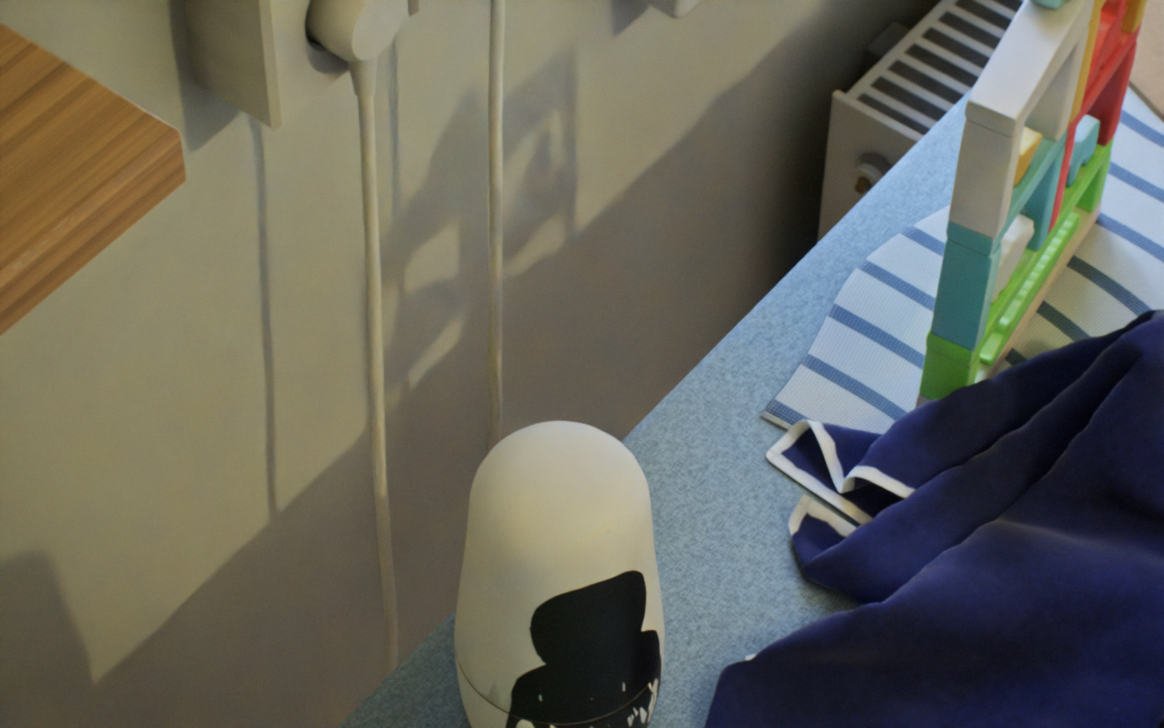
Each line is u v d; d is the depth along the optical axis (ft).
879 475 3.871
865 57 5.666
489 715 3.506
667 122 5.094
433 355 4.804
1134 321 3.940
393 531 5.005
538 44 4.574
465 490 5.160
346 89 4.175
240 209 4.102
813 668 3.705
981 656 3.716
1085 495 3.850
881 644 3.685
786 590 3.833
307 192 4.227
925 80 5.380
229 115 3.962
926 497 3.847
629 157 5.039
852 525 3.863
